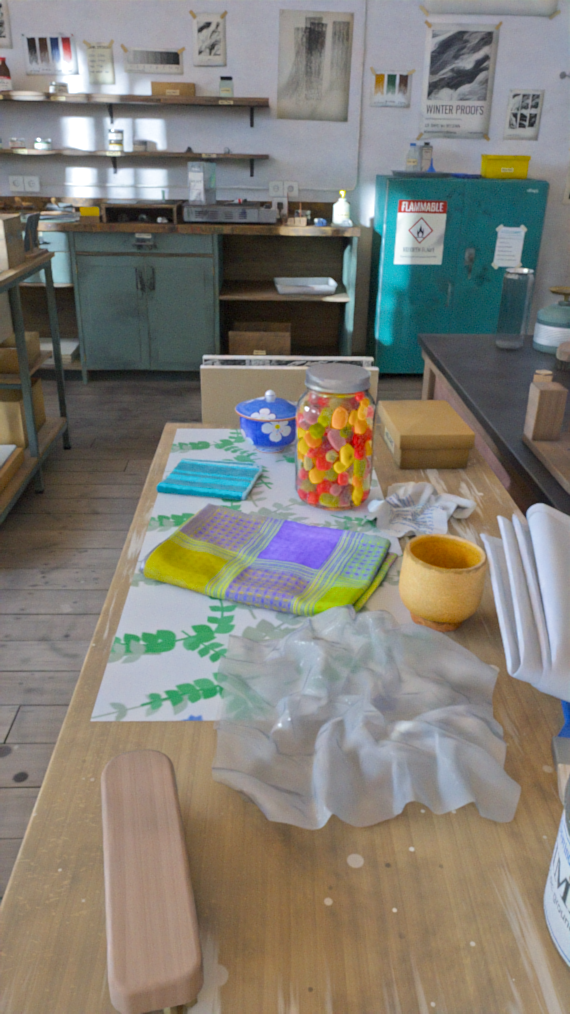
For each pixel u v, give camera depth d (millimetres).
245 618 758
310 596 774
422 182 4273
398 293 4525
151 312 4434
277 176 4715
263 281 4907
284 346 4602
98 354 4522
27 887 483
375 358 4682
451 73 4508
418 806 548
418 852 513
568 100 4590
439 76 4513
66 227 4192
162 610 768
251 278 4939
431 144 4667
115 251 4286
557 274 5017
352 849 514
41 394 3425
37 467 3103
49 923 461
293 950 449
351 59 4464
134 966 392
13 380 3004
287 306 5021
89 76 4456
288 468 1107
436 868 501
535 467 1131
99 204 4715
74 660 2170
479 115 4604
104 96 4282
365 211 4817
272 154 4663
